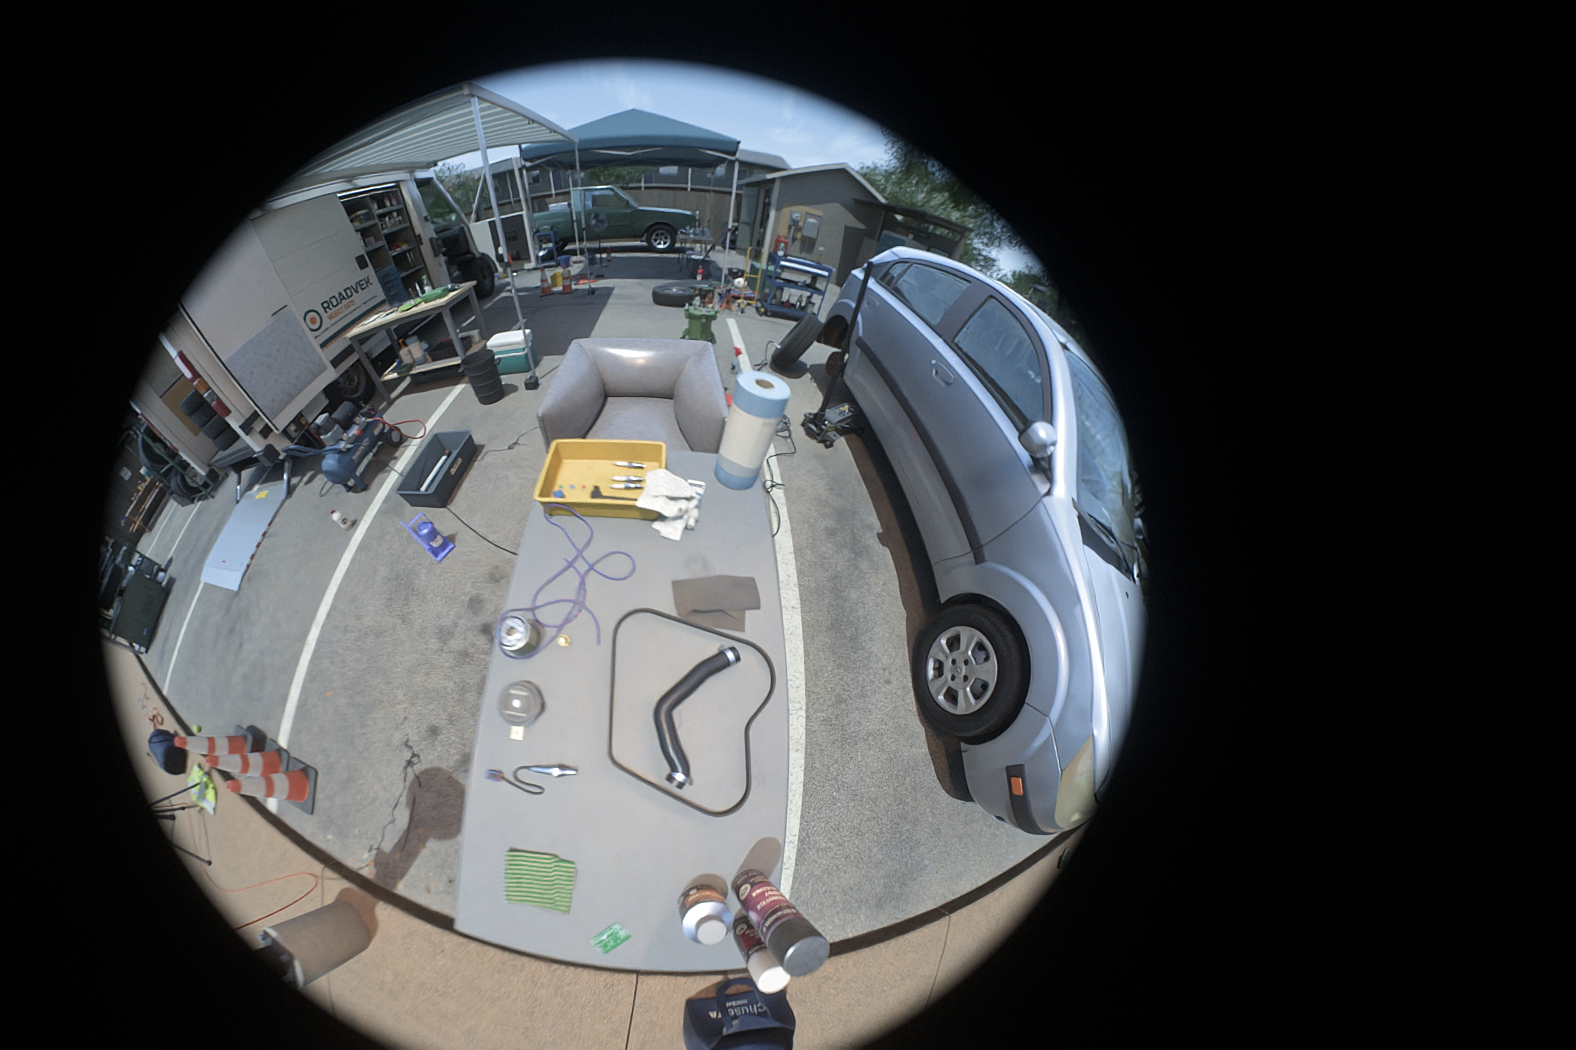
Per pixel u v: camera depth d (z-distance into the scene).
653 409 1.321
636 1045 0.459
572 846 0.438
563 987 0.619
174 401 1.043
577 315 3.182
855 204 3.049
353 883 0.767
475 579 1.527
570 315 3.199
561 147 1.873
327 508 1.881
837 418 1.795
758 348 2.642
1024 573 0.626
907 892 0.716
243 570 1.637
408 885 0.856
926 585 1.402
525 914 0.374
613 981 0.639
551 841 0.442
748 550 0.687
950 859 0.734
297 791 0.930
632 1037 0.485
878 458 1.874
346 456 1.683
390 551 1.641
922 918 0.607
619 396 1.427
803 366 2.490
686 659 0.585
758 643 0.591
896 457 1.365
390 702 1.245
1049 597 0.519
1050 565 0.521
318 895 0.683
